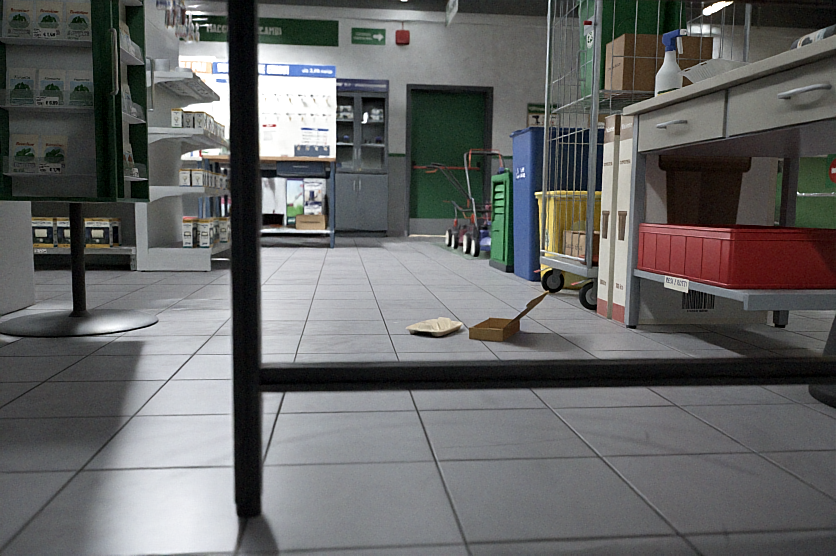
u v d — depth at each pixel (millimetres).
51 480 1107
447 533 946
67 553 877
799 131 1724
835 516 1015
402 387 988
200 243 4515
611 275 2798
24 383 1691
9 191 2291
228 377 1776
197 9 9414
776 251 1938
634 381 1024
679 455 1258
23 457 1203
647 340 2356
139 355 2016
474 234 6725
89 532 934
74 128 2312
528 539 932
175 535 929
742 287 1937
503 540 928
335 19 9667
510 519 990
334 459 1216
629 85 2941
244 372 970
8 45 2263
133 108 2471
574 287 3817
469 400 1596
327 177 8151
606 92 2950
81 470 1152
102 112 2316
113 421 1408
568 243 3488
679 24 3211
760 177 2678
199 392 1632
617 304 2733
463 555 886
